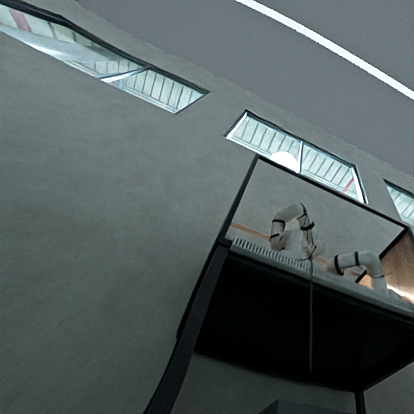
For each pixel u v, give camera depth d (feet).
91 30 12.870
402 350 4.194
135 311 4.382
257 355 4.337
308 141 15.419
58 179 5.609
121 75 11.005
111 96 9.140
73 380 3.610
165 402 1.705
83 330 3.907
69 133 6.800
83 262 4.555
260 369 4.357
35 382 3.579
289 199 9.585
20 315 3.913
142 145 7.964
